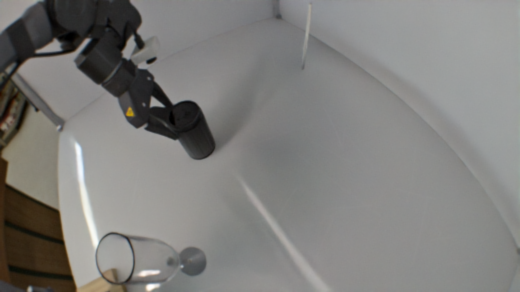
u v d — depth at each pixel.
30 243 0.482
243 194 0.387
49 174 1.161
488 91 0.264
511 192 0.260
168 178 0.406
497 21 0.170
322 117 0.483
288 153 0.433
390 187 0.382
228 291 0.291
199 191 0.391
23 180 1.106
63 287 0.533
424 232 0.322
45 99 0.405
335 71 0.577
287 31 0.710
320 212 0.364
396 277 0.283
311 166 0.415
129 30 0.219
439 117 0.425
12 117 1.353
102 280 0.265
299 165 0.417
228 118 0.487
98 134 0.476
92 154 0.440
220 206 0.375
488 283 0.214
